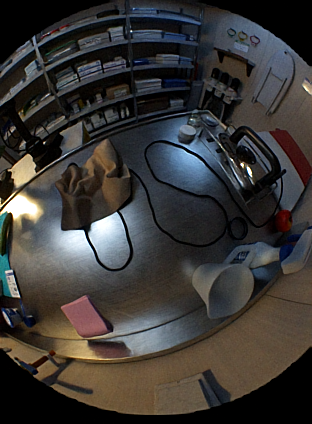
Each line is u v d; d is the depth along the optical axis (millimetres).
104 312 235
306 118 357
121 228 303
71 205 264
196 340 139
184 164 360
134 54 839
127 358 122
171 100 1551
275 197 327
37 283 240
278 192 374
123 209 318
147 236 298
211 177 348
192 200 326
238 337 103
